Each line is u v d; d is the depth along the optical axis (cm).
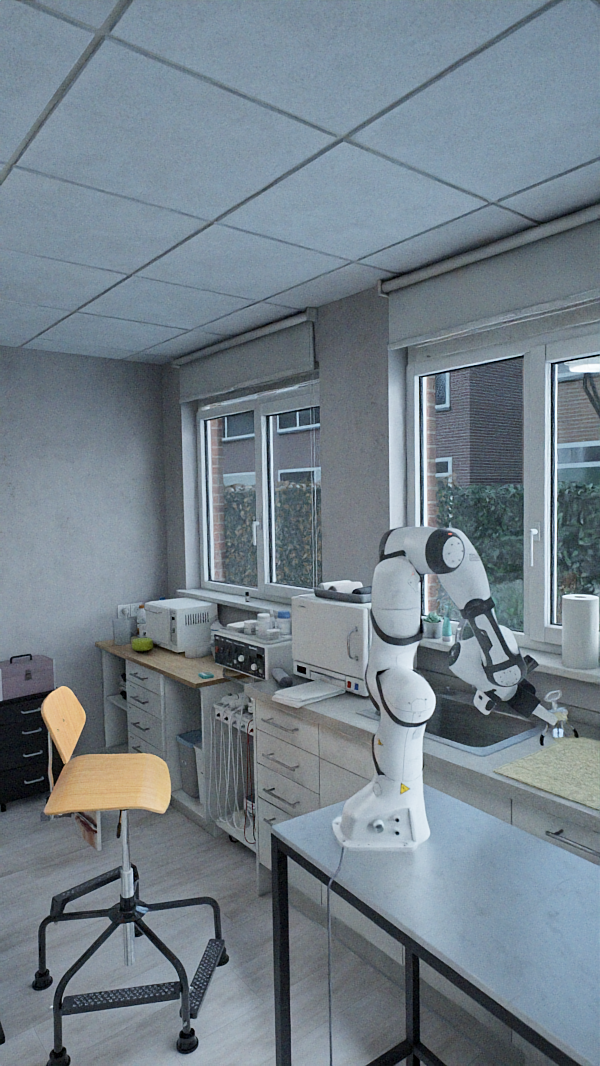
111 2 119.9
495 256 235.5
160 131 162.1
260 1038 204.6
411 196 199.7
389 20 125.8
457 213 212.4
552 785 171.2
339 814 163.4
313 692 251.6
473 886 132.3
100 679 420.7
